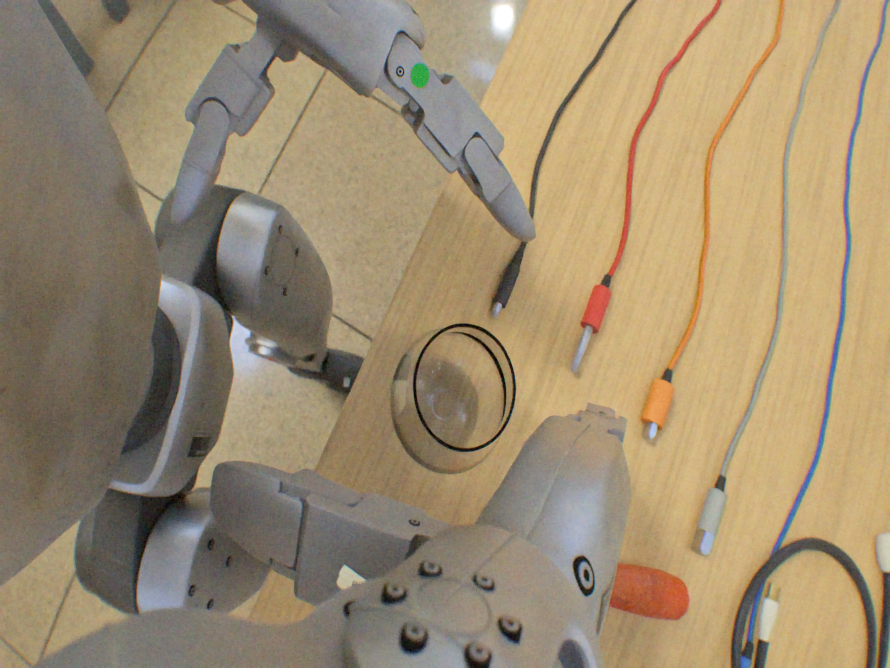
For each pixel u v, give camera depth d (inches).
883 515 14.59
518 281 14.33
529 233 9.97
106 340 8.42
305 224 45.44
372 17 7.89
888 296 15.85
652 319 14.62
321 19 7.84
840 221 16.03
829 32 17.37
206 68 46.68
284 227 17.82
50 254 6.39
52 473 7.49
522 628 3.40
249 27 47.82
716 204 15.48
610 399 14.11
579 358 13.77
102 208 7.71
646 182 15.30
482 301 14.12
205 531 15.76
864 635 13.91
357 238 45.79
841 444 14.76
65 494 8.10
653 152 15.49
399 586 3.53
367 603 3.50
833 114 16.73
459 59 49.78
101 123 7.77
